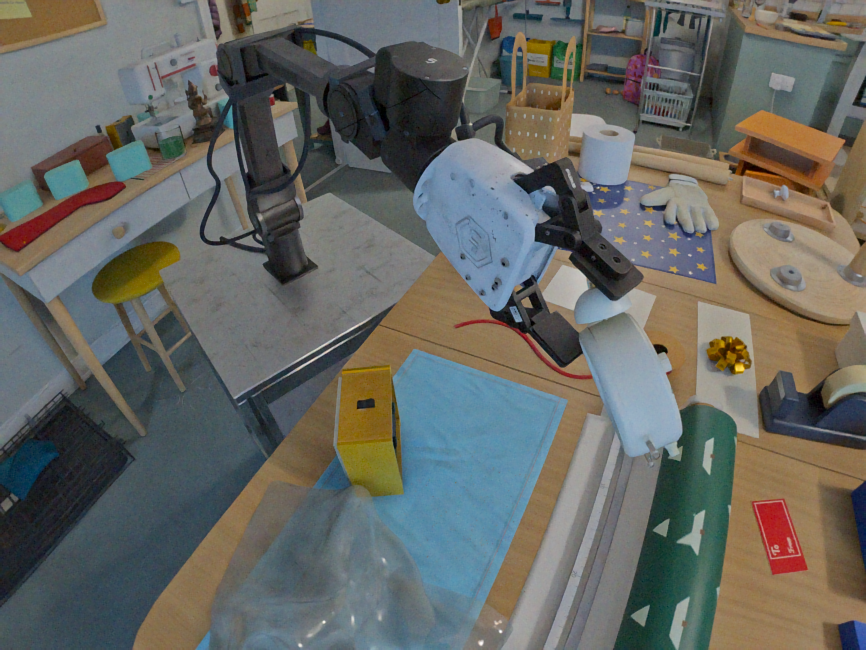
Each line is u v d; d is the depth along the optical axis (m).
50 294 0.987
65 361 1.474
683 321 0.640
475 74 4.095
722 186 0.955
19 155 1.178
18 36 1.058
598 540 0.419
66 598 1.007
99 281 1.324
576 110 3.528
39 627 0.945
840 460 0.450
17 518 1.114
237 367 0.680
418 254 0.869
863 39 2.332
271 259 0.827
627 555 0.404
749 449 0.479
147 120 1.344
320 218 0.994
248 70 0.496
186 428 1.442
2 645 0.911
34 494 1.225
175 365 1.658
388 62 0.318
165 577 1.075
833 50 2.036
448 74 0.304
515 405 0.551
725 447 0.407
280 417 1.157
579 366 0.590
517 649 0.355
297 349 0.702
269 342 0.716
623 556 0.404
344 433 0.413
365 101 0.358
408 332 0.653
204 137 1.330
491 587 0.400
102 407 1.516
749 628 0.340
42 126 1.215
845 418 0.440
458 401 0.560
